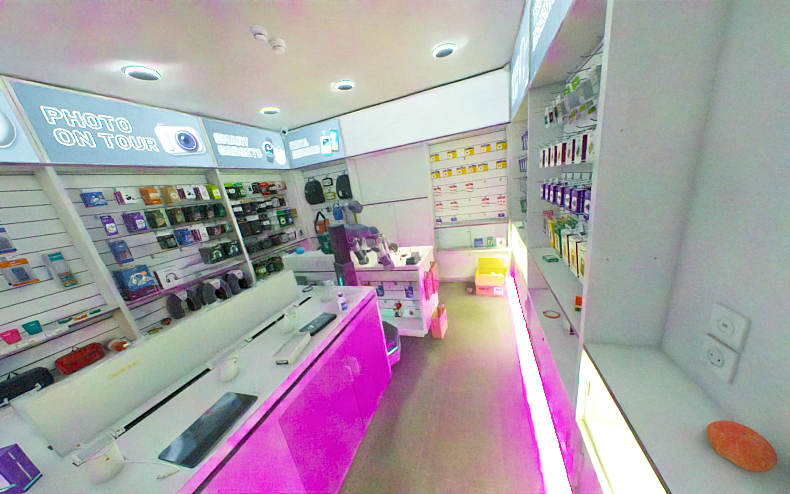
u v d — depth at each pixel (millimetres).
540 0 1294
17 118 1645
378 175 3731
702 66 578
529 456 1329
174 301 2514
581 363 905
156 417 849
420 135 3147
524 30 1772
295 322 1369
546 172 1777
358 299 1541
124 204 2213
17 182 1754
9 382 1604
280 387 913
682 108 611
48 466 727
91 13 1256
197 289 2771
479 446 1415
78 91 1899
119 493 623
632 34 599
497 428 1499
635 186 690
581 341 890
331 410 1196
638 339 815
